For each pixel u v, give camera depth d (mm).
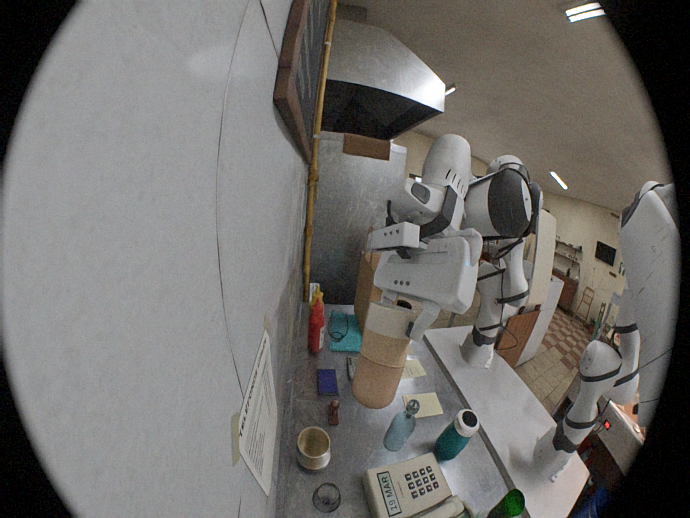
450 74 1556
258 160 157
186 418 57
